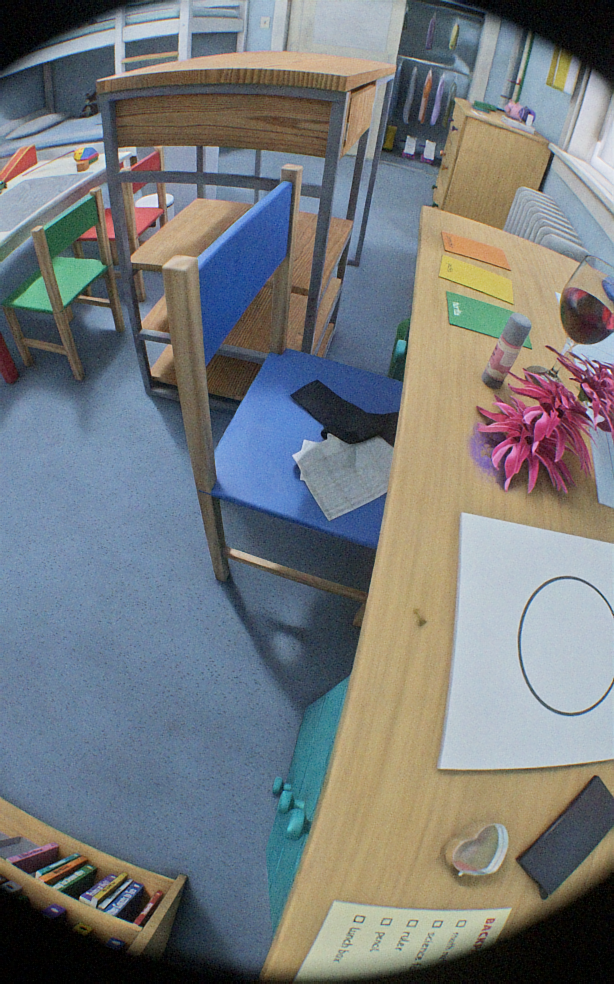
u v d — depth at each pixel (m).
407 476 0.406
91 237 1.399
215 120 0.652
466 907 0.199
